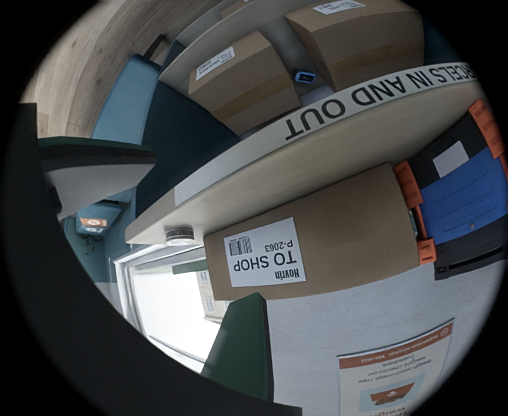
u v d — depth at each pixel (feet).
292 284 0.551
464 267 0.219
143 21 1.043
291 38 0.932
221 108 1.179
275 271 0.590
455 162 0.242
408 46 0.468
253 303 0.257
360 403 0.714
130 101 1.290
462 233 0.235
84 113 1.999
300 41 0.961
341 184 0.498
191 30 1.379
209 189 0.391
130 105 1.336
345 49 0.667
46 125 1.449
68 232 4.501
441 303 0.679
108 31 0.851
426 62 0.530
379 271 0.395
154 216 0.524
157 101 1.022
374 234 0.420
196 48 0.902
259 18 0.735
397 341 0.834
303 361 1.257
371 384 0.772
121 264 4.834
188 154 1.175
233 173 0.355
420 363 0.557
